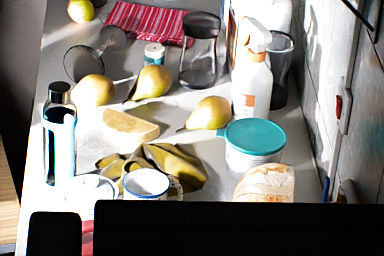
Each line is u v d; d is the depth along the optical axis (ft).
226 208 1.196
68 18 8.977
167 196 7.034
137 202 1.194
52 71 8.247
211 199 7.040
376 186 5.786
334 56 6.953
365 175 6.039
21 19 10.541
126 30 8.740
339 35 6.815
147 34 8.724
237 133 7.214
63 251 1.134
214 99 7.598
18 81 10.938
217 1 9.423
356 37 6.272
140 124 7.543
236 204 1.203
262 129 7.275
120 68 8.353
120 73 8.290
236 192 6.804
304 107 7.950
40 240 1.146
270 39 7.337
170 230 1.158
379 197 5.724
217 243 1.144
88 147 7.435
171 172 7.090
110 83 7.767
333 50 6.988
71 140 6.683
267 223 1.178
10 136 11.311
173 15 9.054
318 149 7.403
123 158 7.293
